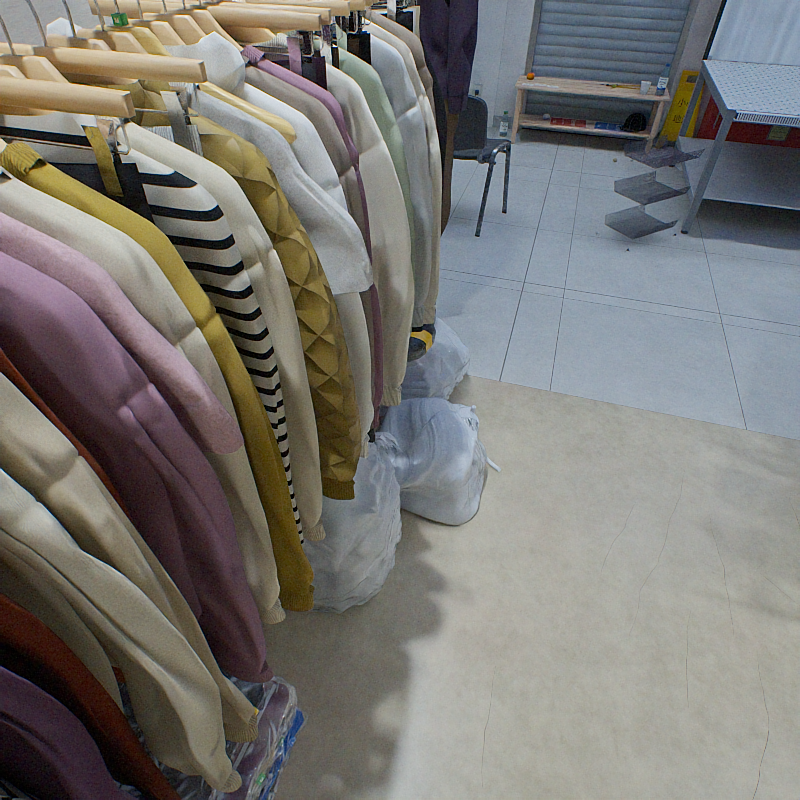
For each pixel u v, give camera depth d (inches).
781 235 142.74
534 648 64.14
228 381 23.18
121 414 18.49
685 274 127.47
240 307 24.79
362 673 61.83
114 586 17.03
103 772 17.95
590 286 123.01
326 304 29.97
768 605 68.42
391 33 44.79
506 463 84.74
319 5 33.98
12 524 14.90
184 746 22.49
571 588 69.72
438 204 51.11
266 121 27.61
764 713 59.40
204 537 23.15
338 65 36.11
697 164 153.42
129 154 21.39
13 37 32.91
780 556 73.51
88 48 24.54
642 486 81.84
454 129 80.73
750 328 111.99
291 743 51.46
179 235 22.73
